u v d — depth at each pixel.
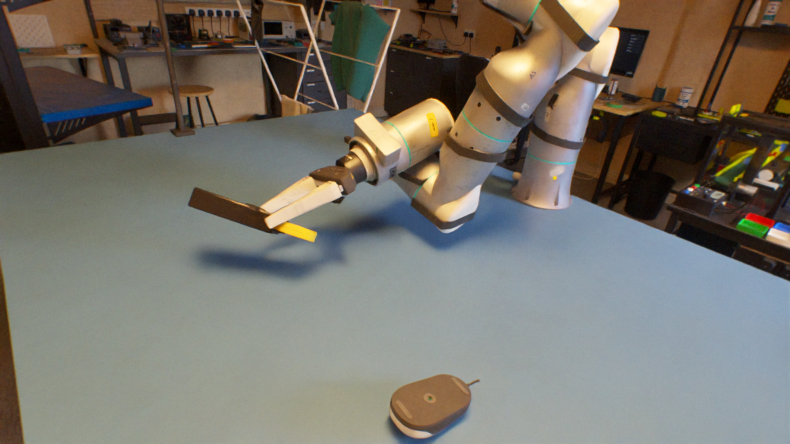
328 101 3.838
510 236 0.962
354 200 1.066
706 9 2.964
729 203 1.551
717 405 0.588
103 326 0.637
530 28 0.630
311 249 0.858
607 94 3.331
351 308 0.711
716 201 1.493
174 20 3.217
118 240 0.839
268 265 0.801
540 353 0.651
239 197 1.037
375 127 0.748
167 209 0.960
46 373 0.558
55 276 0.730
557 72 0.650
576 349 0.664
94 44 3.144
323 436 0.507
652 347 0.680
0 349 1.719
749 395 0.608
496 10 0.659
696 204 1.516
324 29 4.253
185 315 0.669
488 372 0.611
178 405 0.530
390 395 0.565
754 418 0.573
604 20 0.584
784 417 0.578
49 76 1.982
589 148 3.856
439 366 0.614
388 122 0.786
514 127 0.705
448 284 0.788
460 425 0.533
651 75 3.327
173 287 0.726
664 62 3.238
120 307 0.675
